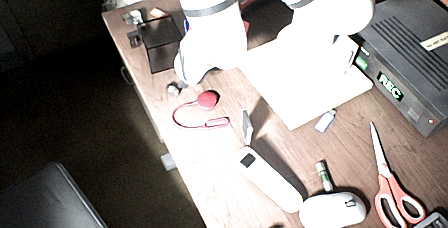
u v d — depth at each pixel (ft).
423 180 2.301
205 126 2.493
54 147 5.203
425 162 2.368
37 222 3.052
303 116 2.490
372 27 2.744
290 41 2.458
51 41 5.942
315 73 2.439
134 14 3.002
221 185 2.277
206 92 2.616
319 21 1.776
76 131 5.347
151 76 2.746
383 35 2.700
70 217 3.075
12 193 3.214
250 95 2.654
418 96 2.399
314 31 2.253
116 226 4.599
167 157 4.976
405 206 2.209
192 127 2.505
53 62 6.064
